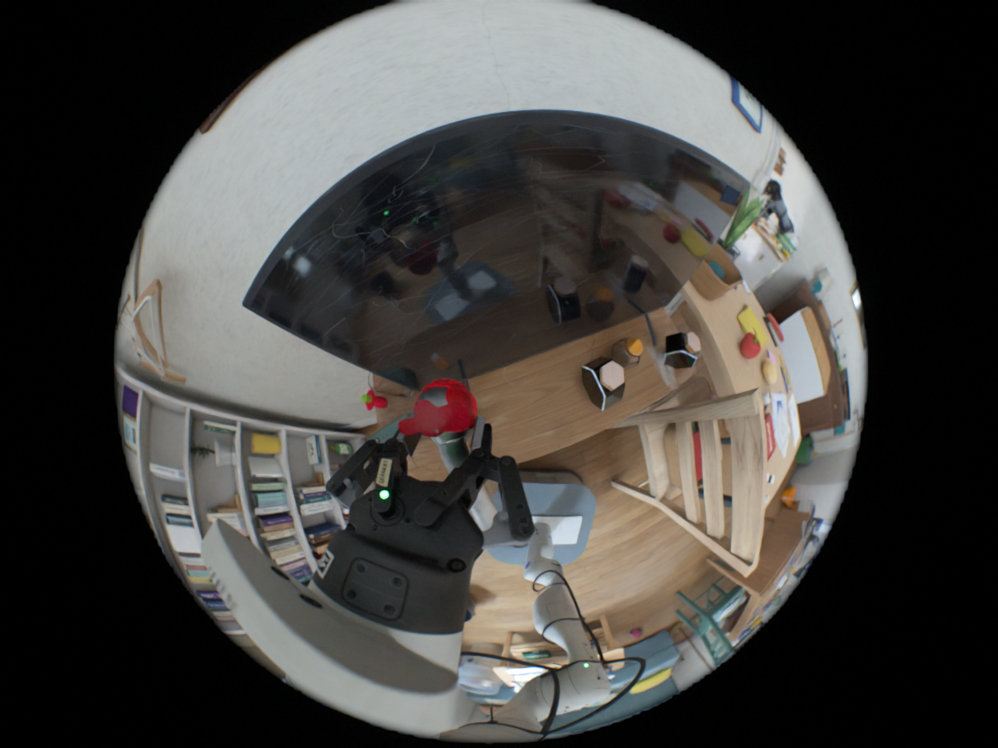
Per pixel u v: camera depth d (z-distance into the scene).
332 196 0.062
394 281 0.154
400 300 0.179
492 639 0.476
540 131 0.058
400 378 0.342
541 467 0.982
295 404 0.623
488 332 0.292
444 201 0.102
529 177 0.094
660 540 0.588
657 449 0.499
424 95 0.059
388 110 0.064
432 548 0.063
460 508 0.087
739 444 0.122
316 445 0.802
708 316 0.328
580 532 0.580
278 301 0.100
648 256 0.195
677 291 0.321
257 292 0.078
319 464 0.810
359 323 0.183
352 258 0.113
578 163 0.082
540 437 0.436
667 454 0.470
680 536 0.535
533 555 0.397
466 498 0.111
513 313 0.265
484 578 0.771
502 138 0.063
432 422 0.139
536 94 0.071
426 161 0.069
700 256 0.194
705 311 0.335
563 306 0.280
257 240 0.105
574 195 0.111
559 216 0.133
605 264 0.205
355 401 0.828
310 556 0.343
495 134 0.060
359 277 0.133
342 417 0.993
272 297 0.093
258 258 0.128
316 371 0.491
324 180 0.109
